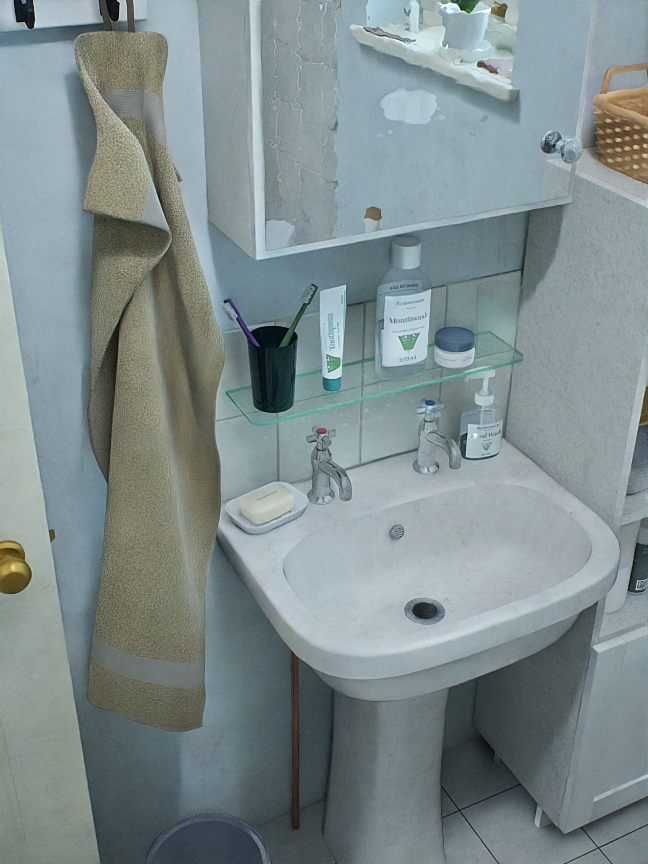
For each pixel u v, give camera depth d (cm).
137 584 151.6
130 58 131.2
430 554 183.4
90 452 160.5
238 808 215.1
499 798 226.7
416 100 137.2
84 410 156.7
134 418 143.9
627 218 155.0
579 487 180.5
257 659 197.5
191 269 138.6
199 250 152.9
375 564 179.0
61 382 152.9
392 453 187.3
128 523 148.7
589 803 210.4
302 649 150.2
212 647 190.9
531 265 178.3
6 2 124.5
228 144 137.6
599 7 164.0
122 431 144.7
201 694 162.3
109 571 151.8
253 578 160.3
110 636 154.7
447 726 233.9
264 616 193.1
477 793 227.7
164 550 150.5
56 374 152.0
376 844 200.4
